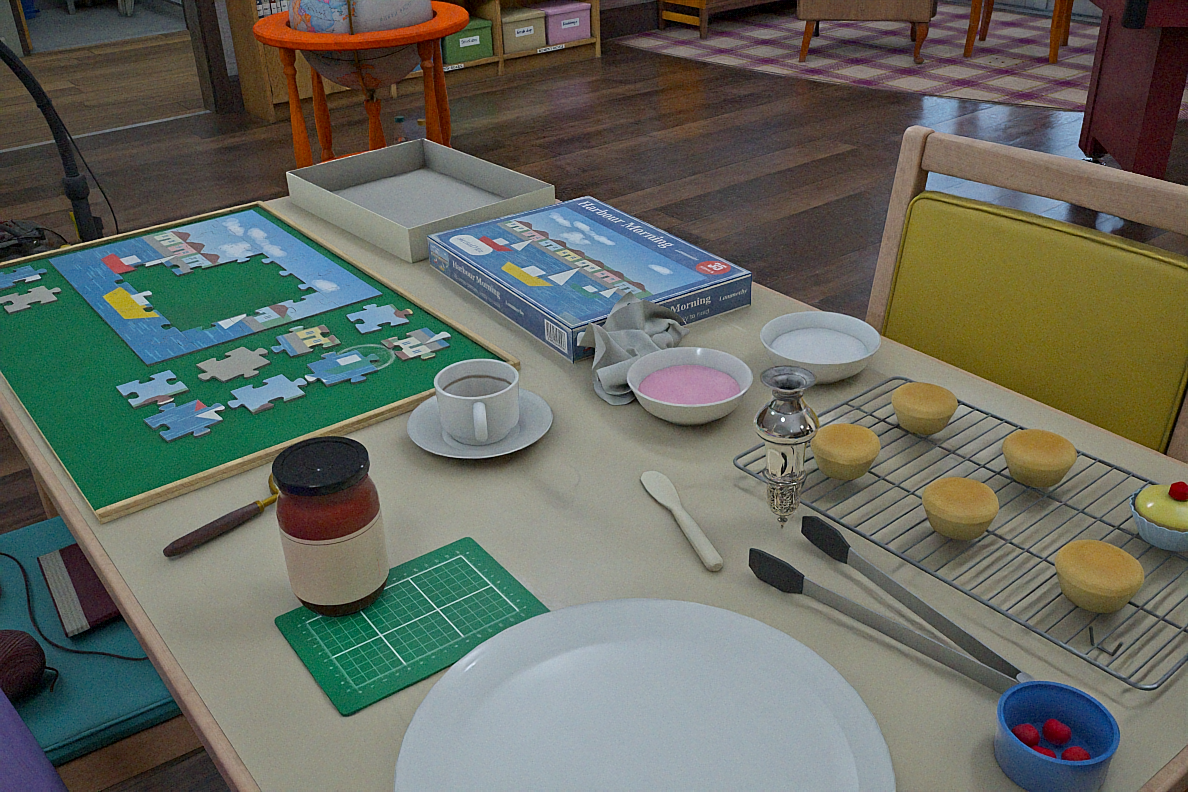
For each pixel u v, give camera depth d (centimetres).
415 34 322.2
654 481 104.4
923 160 139.7
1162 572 91.1
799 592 89.4
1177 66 338.1
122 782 171.3
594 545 96.7
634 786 63.2
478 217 158.6
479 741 66.5
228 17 499.8
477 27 546.1
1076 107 478.2
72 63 621.7
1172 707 78.2
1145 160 352.6
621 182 412.5
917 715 78.4
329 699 81.5
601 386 119.7
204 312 140.6
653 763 64.6
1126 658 82.6
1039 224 130.2
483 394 115.4
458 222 156.6
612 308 127.8
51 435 115.0
